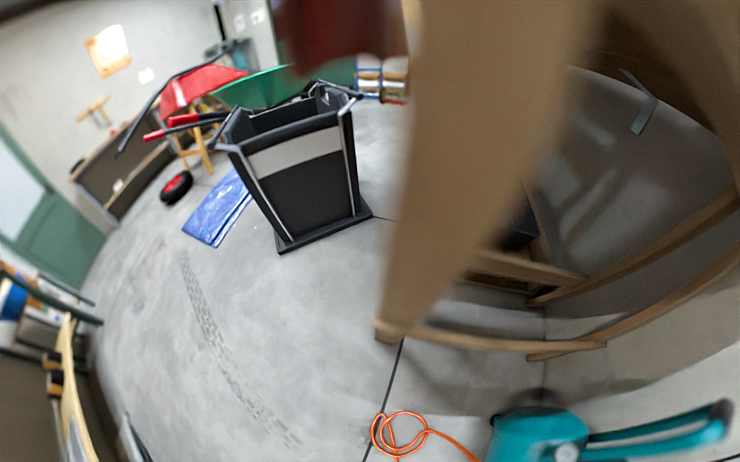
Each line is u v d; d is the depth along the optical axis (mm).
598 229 297
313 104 689
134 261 649
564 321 361
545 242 505
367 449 294
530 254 492
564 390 230
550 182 569
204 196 963
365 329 518
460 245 103
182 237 757
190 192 1021
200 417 274
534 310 491
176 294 555
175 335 444
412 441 301
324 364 455
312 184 556
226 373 402
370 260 659
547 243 502
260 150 388
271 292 590
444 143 64
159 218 885
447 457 253
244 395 367
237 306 552
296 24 75
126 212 1047
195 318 504
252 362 440
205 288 586
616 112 166
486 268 374
